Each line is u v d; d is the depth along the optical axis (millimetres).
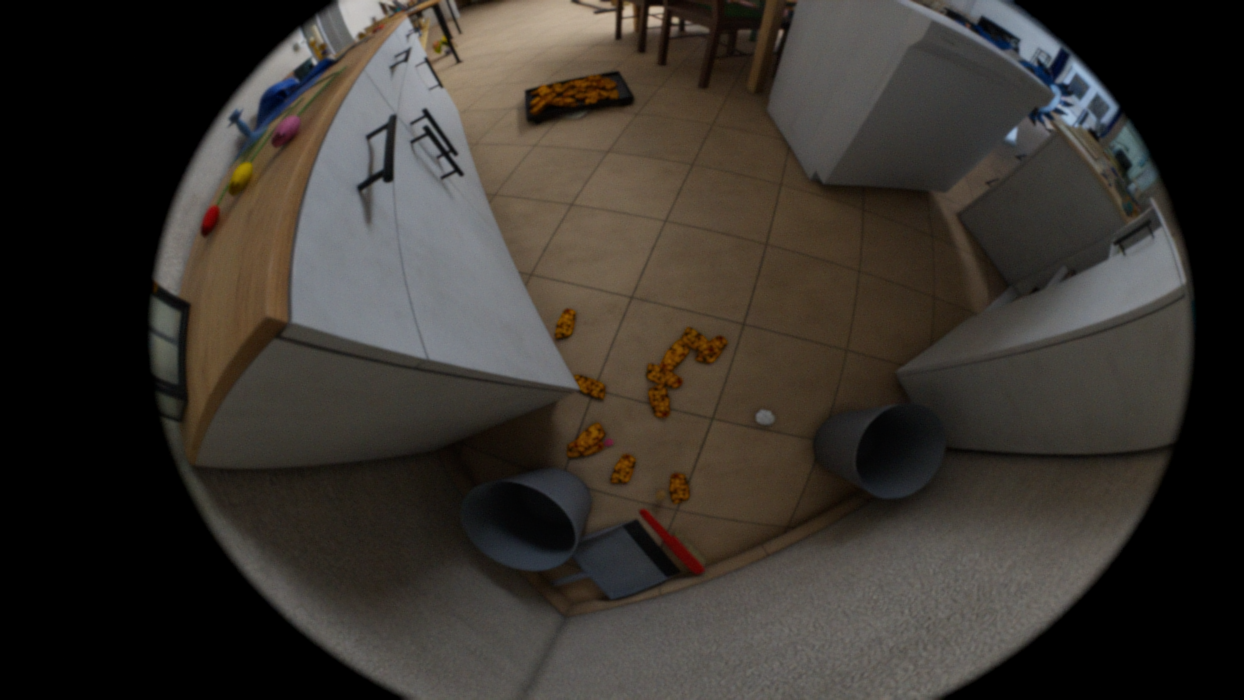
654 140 1160
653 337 951
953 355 661
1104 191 364
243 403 115
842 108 757
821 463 842
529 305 808
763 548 764
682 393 912
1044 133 1664
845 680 164
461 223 560
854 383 922
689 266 1010
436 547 506
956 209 1126
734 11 900
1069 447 328
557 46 1474
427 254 352
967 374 598
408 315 254
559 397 771
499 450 856
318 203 156
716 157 1137
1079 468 277
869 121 695
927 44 343
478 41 1633
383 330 206
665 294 985
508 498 755
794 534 769
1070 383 325
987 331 643
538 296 979
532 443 865
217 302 94
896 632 236
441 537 548
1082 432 295
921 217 1098
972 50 298
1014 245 908
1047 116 865
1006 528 317
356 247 203
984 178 1214
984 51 279
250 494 160
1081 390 299
